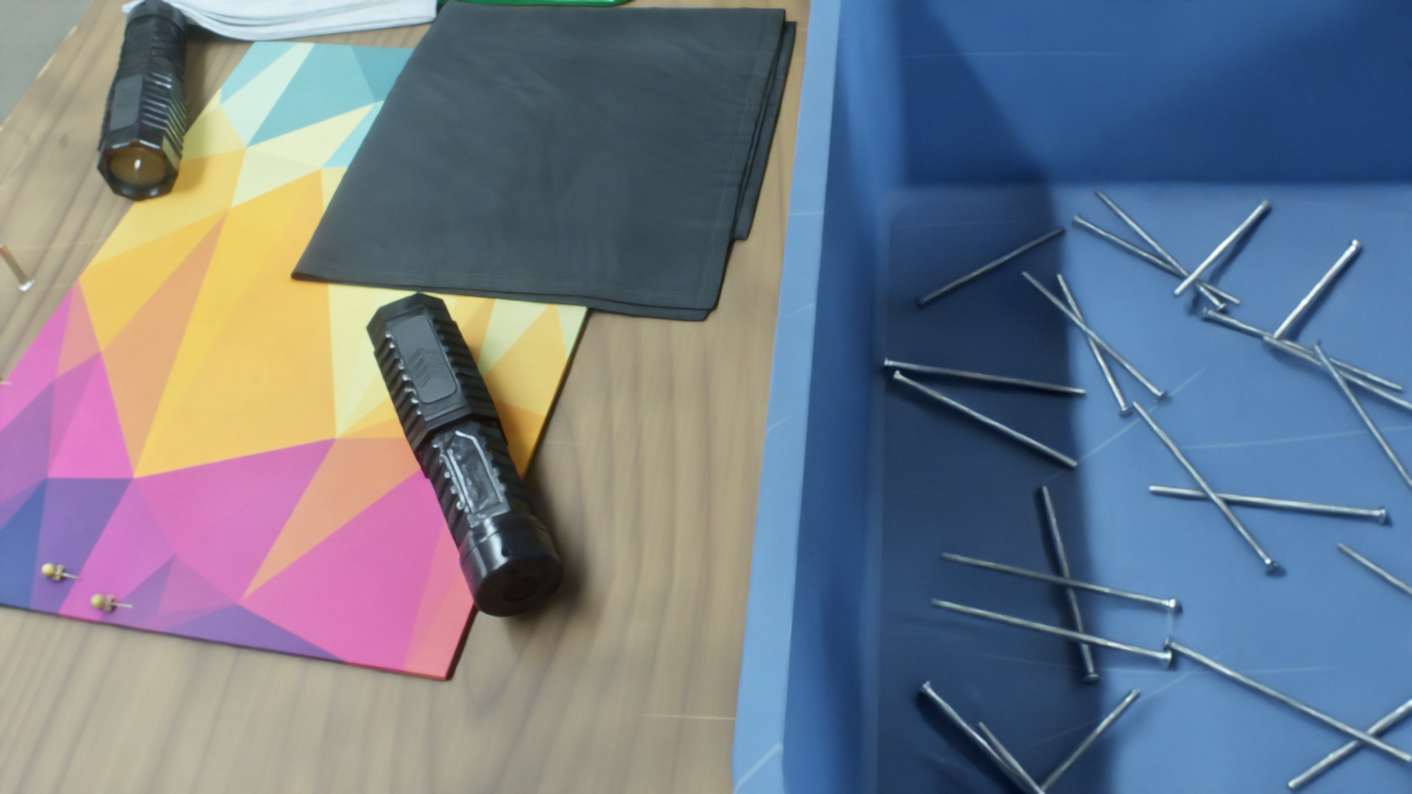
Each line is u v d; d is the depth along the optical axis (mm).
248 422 498
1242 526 415
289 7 685
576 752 396
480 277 537
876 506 439
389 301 535
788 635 260
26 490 485
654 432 478
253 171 603
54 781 407
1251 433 446
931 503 439
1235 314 483
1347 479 429
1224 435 446
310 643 428
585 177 571
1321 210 515
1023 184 536
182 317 541
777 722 248
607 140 587
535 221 554
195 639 436
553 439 481
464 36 655
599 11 657
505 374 501
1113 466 442
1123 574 414
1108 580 413
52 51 2313
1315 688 382
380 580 442
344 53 662
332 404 500
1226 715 379
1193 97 498
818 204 347
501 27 660
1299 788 362
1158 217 521
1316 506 419
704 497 456
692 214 552
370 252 554
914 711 389
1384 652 387
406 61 652
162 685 427
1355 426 443
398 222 564
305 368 514
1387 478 428
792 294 325
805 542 287
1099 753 375
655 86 610
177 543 462
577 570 441
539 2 678
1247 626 397
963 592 415
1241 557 414
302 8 684
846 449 386
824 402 333
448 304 531
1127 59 490
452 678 418
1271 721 376
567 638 423
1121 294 495
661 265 535
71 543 466
